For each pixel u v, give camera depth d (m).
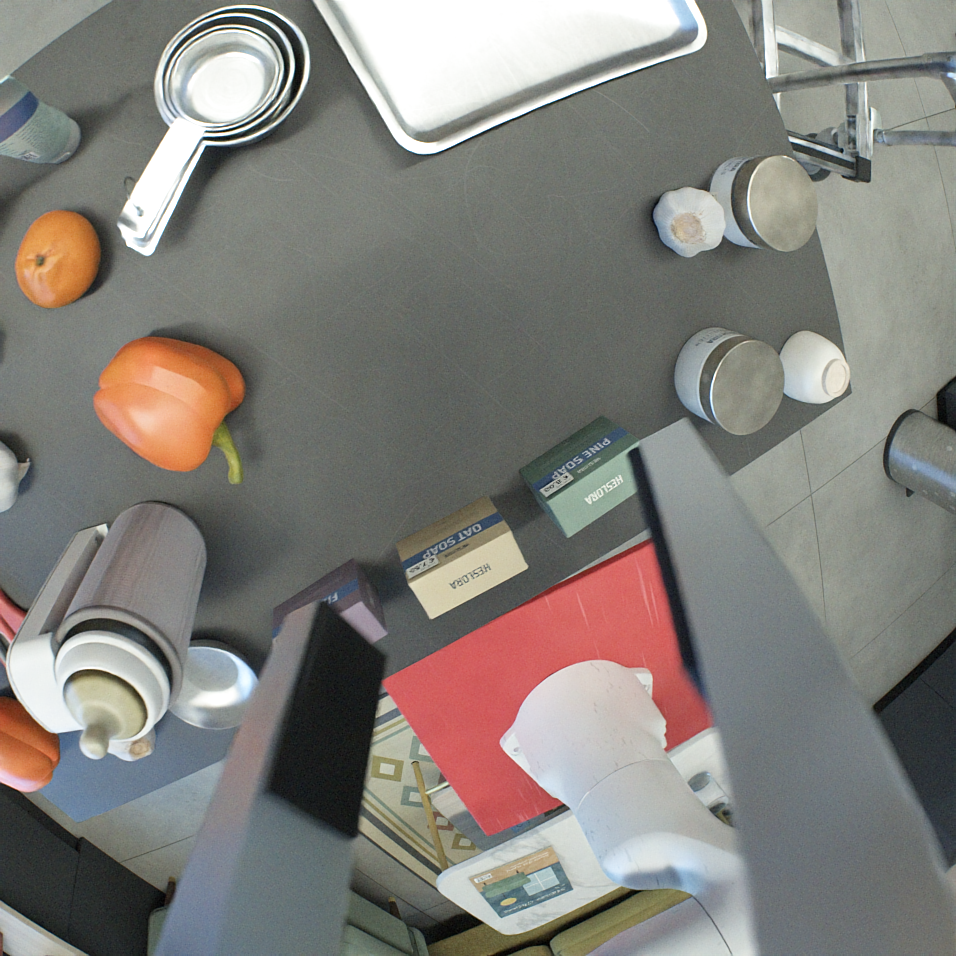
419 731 0.628
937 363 1.628
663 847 0.445
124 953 1.257
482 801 0.702
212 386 0.322
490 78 0.342
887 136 0.939
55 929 1.082
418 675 0.598
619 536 0.506
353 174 0.351
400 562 0.462
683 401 0.464
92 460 0.370
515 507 0.470
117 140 0.298
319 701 0.077
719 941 0.346
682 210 0.374
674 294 0.437
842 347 0.499
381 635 0.413
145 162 0.310
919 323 1.543
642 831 0.461
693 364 0.436
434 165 0.361
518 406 0.439
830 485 1.661
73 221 0.283
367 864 1.780
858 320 1.470
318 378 0.395
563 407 0.449
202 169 0.323
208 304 0.357
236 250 0.349
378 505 0.440
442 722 0.631
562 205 0.392
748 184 0.364
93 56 0.267
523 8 0.325
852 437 1.619
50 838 1.318
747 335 0.467
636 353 0.448
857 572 1.864
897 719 2.121
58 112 0.248
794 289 0.462
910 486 1.620
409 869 1.833
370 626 0.408
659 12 0.343
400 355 0.404
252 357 0.378
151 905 1.533
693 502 0.059
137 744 0.420
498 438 0.445
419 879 1.881
